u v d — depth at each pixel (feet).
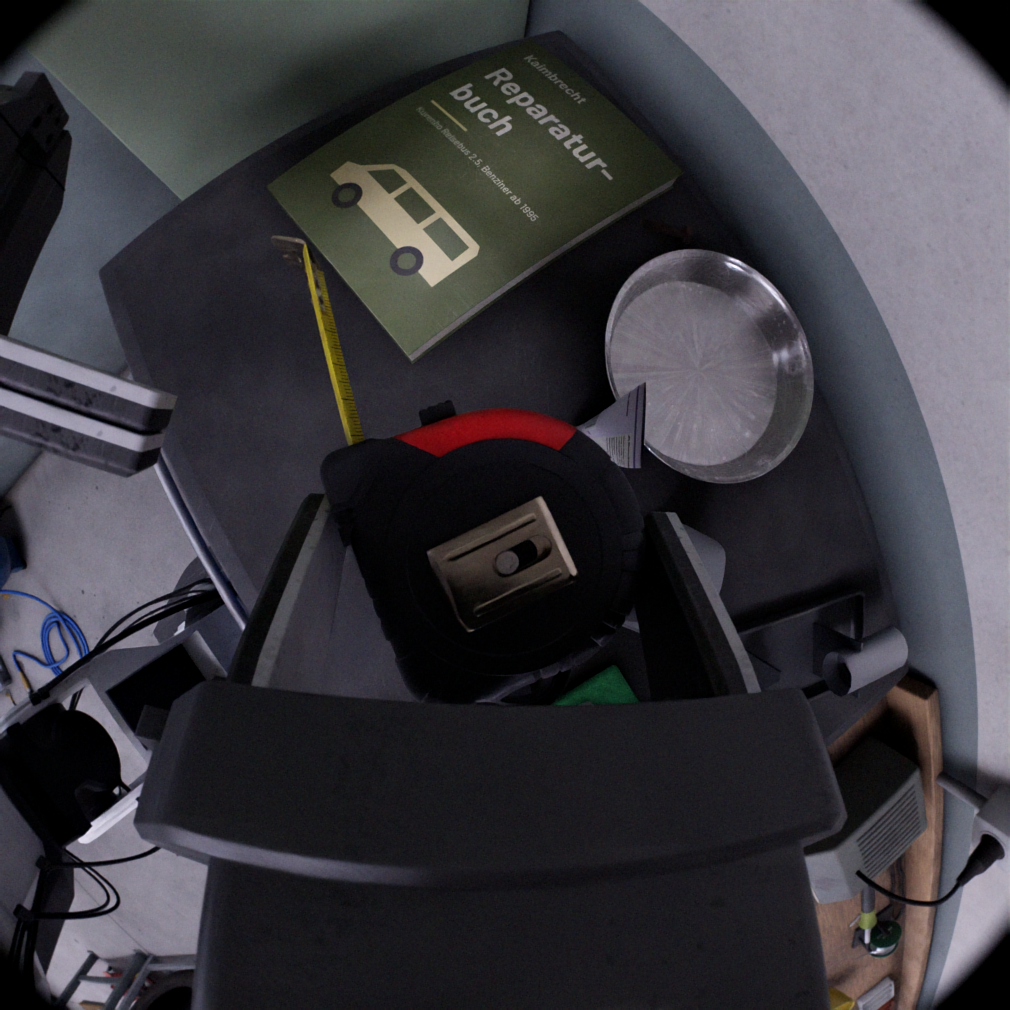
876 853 1.003
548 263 0.977
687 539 0.368
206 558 1.159
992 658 0.801
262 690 0.191
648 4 0.710
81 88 0.537
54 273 2.179
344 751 0.177
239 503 0.976
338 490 0.340
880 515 1.118
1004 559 0.698
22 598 3.897
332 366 0.351
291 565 0.305
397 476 0.345
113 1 0.383
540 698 0.411
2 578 3.316
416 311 0.902
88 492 3.899
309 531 0.336
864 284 0.792
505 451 0.348
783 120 0.693
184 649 1.862
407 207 0.886
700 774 0.179
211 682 0.190
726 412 0.981
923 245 0.588
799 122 0.661
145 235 0.928
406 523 0.345
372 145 0.871
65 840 0.898
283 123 1.101
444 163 0.883
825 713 1.090
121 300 0.936
